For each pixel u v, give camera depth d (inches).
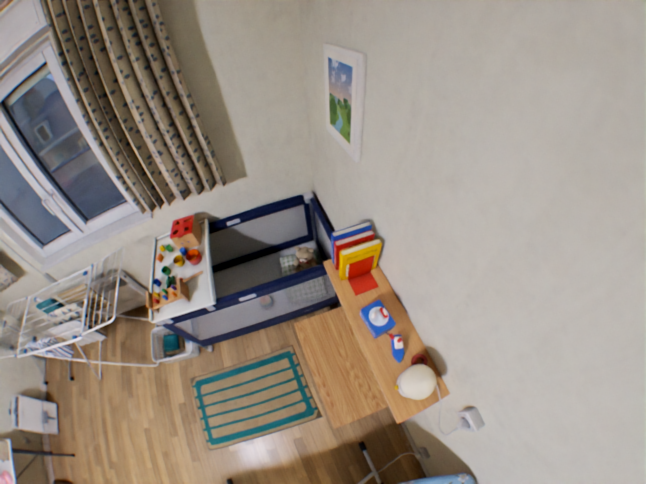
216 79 35.31
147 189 39.66
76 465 33.29
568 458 8.24
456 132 14.75
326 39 26.41
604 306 7.29
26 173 25.69
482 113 11.93
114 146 30.46
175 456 45.93
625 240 5.81
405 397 26.34
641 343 4.89
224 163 50.42
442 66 12.93
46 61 15.13
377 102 22.63
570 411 9.10
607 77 4.09
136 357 63.69
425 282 26.15
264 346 68.88
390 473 45.76
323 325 55.71
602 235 7.04
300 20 31.24
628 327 5.77
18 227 31.04
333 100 30.99
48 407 39.69
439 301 24.30
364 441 51.94
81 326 34.76
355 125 27.88
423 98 16.30
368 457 48.24
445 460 31.54
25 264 36.85
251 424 54.54
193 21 24.98
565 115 7.02
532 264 12.01
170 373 61.85
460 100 13.08
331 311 57.79
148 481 38.72
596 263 7.62
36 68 14.47
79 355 60.35
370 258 33.88
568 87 6.16
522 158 10.57
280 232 74.12
